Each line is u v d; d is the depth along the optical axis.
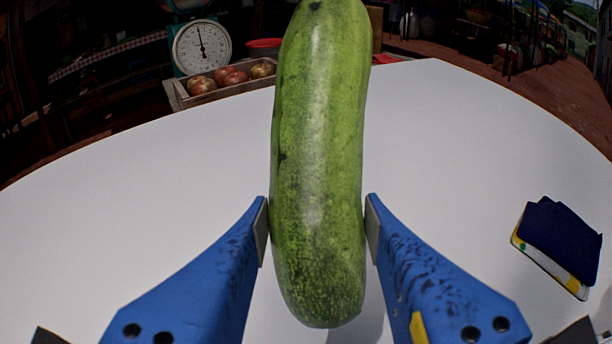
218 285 0.061
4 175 1.794
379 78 0.667
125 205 0.324
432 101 0.552
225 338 0.055
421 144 0.413
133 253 0.262
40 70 3.429
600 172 0.316
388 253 0.078
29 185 0.364
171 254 0.264
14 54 2.690
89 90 2.106
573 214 0.242
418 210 0.301
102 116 2.631
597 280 0.148
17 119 2.602
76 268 0.235
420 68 0.756
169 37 0.837
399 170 0.363
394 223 0.087
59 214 0.305
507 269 0.218
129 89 2.440
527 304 0.178
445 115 0.497
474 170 0.354
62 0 2.960
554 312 0.155
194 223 0.300
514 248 0.237
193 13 4.652
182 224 0.298
